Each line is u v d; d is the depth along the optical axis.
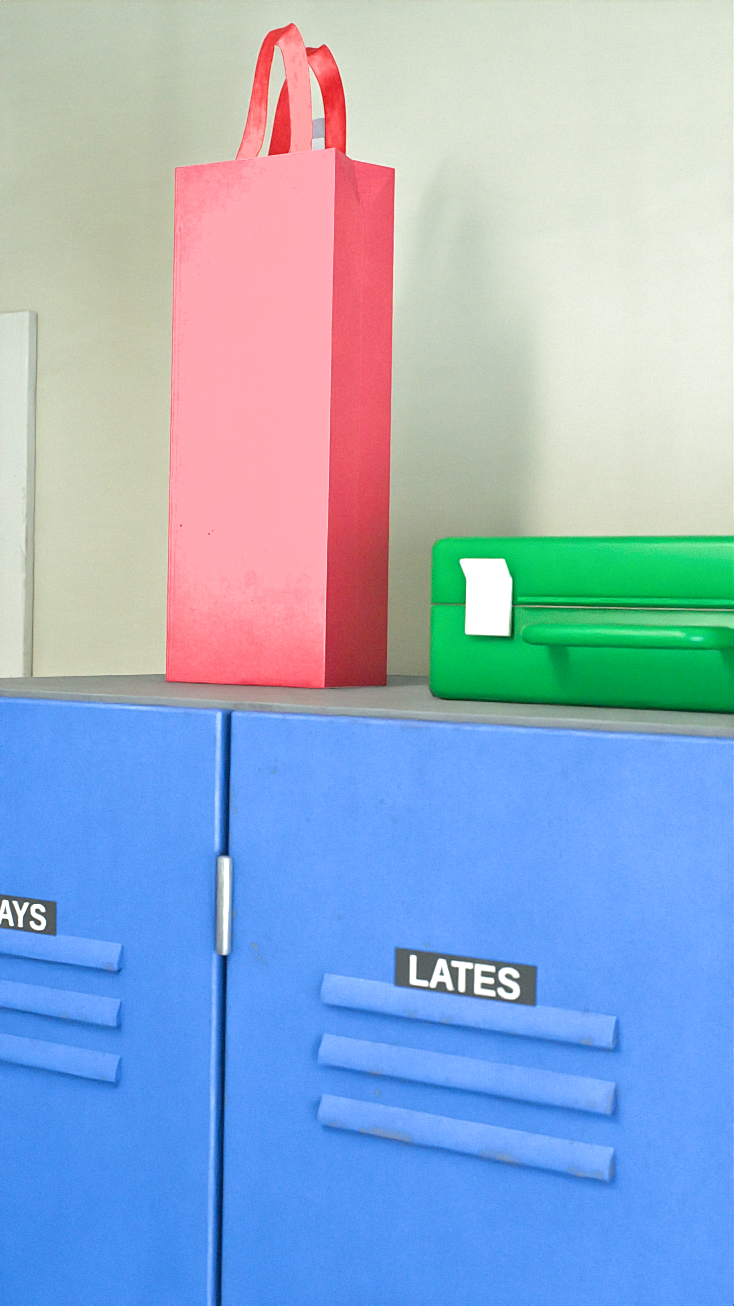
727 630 1.042
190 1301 1.094
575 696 1.102
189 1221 1.094
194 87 1.675
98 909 1.130
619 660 1.087
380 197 1.311
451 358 1.534
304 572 1.281
